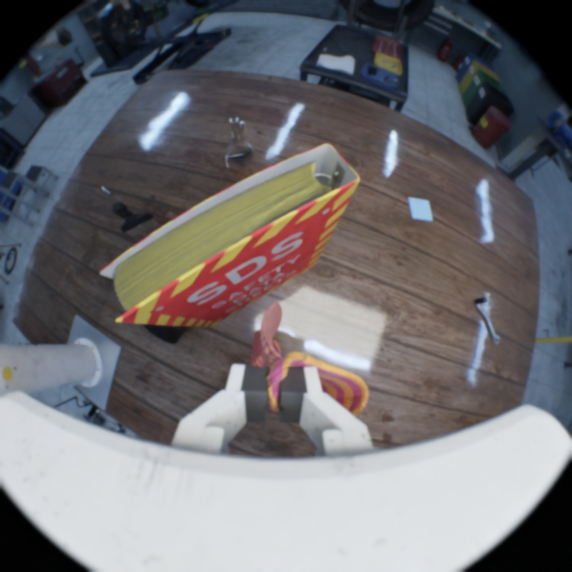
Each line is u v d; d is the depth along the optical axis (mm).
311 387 78
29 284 505
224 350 470
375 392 448
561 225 1470
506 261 499
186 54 1792
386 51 747
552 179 1615
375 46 772
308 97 609
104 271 186
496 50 1197
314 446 427
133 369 461
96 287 499
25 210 1563
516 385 427
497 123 1266
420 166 555
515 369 437
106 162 578
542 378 1165
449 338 465
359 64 720
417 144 573
